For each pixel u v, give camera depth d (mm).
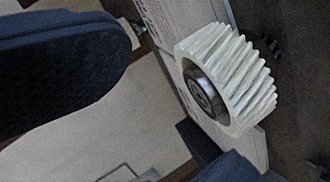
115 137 1690
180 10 183
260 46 97
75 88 76
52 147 1513
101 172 1766
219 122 116
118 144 1725
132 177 1917
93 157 1681
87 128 1568
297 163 155
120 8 768
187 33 200
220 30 96
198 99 113
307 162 126
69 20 60
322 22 75
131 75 1549
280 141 164
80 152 1619
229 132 108
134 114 1678
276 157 186
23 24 52
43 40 52
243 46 90
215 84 88
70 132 1527
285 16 92
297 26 89
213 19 144
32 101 63
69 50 61
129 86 1575
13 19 52
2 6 1067
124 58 83
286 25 95
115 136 1686
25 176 1506
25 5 352
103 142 1665
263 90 88
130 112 1658
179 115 1850
